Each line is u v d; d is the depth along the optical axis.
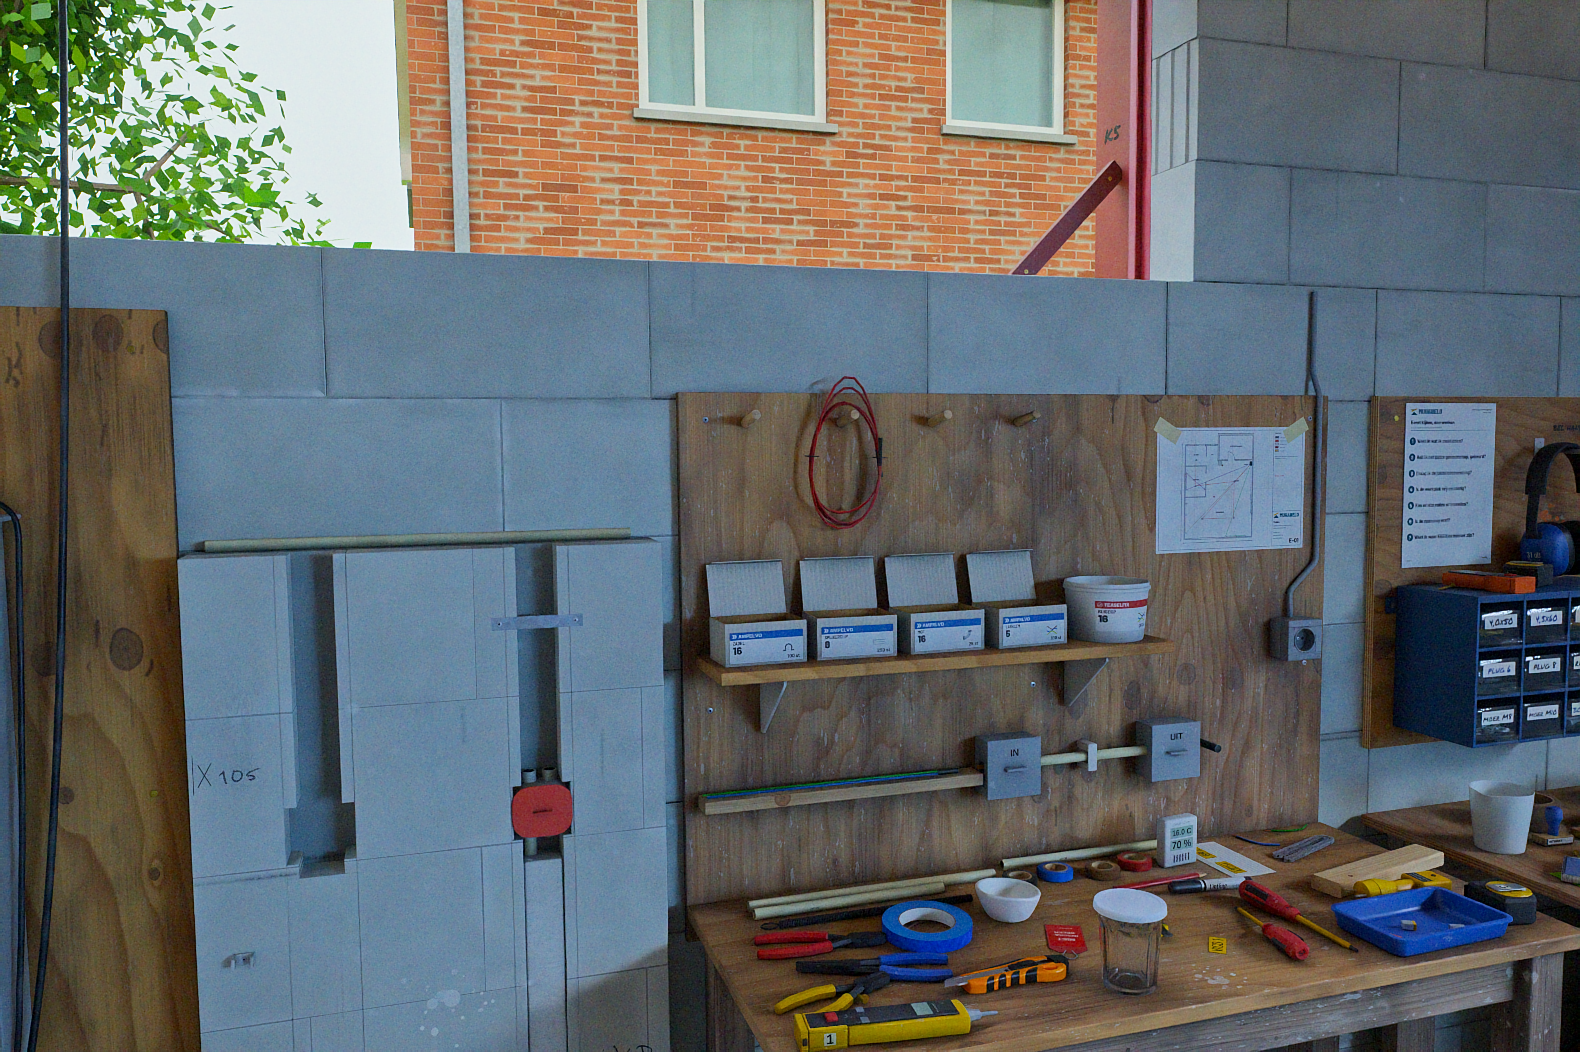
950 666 1.652
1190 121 1.929
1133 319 1.899
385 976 1.508
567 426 1.631
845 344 1.749
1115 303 1.887
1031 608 1.731
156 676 1.476
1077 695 1.847
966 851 1.849
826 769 1.766
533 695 1.589
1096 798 1.917
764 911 1.652
